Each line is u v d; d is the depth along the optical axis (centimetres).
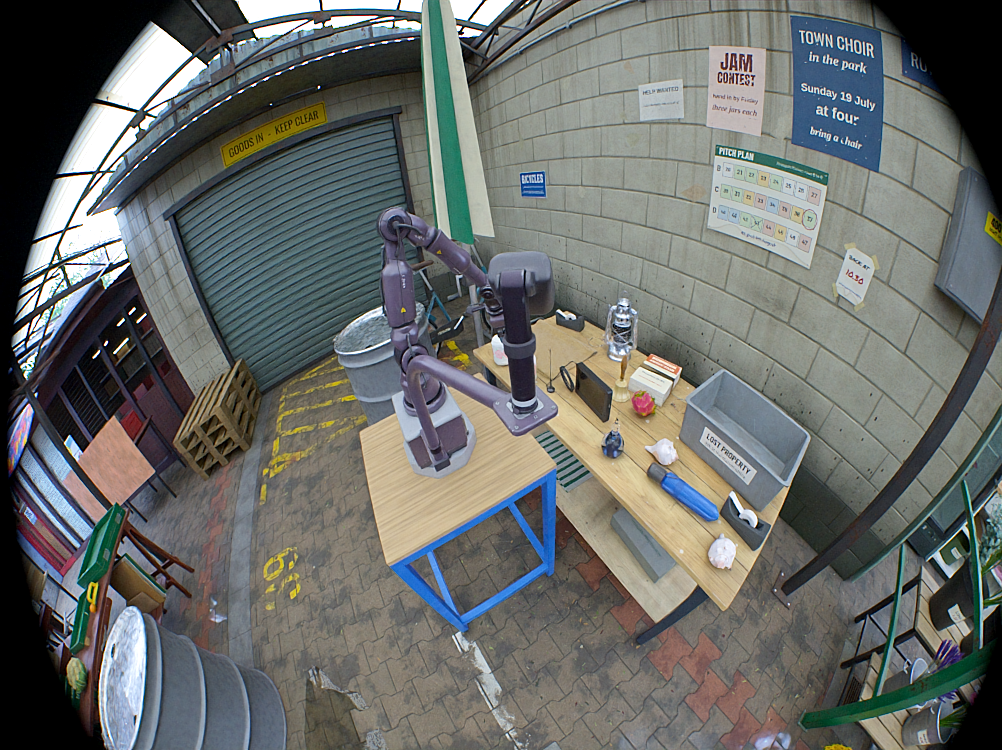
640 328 195.1
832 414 93.5
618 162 143.2
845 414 86.6
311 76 128.9
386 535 71.9
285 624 118.8
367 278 325.5
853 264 61.1
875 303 57.9
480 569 146.0
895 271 44.0
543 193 211.5
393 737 86.8
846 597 90.0
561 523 160.8
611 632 117.4
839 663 68.9
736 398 87.2
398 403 81.4
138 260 109.3
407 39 131.6
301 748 73.2
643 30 75.3
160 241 123.8
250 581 134.3
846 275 66.1
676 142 106.8
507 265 26.5
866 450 78.4
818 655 78.0
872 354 66.1
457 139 89.3
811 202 66.5
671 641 109.0
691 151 103.3
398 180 282.2
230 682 64.0
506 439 92.6
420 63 192.2
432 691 103.5
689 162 108.0
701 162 102.5
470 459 88.2
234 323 237.7
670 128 104.4
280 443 229.8
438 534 71.7
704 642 104.7
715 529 66.4
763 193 84.3
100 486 94.9
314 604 129.8
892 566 84.1
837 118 35.8
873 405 71.1
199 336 207.2
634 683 99.4
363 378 152.3
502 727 92.4
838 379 86.1
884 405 65.4
